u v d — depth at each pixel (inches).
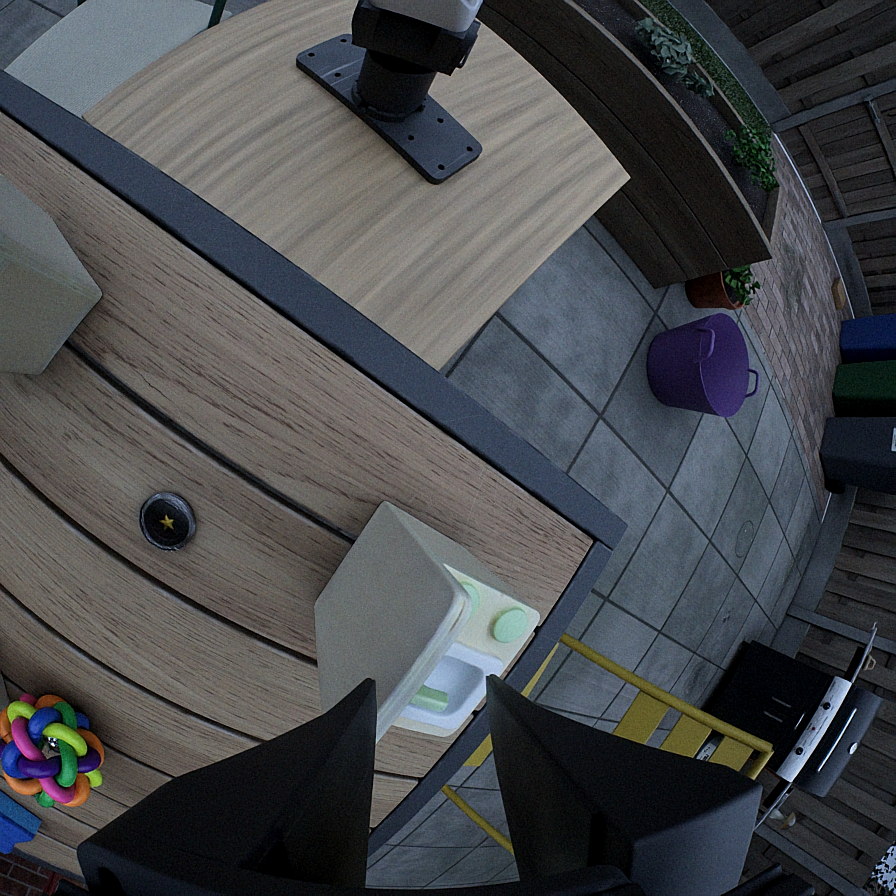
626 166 35.42
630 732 17.32
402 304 11.50
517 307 42.04
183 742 7.23
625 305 48.44
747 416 63.66
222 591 7.71
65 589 6.05
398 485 9.18
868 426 72.32
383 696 4.12
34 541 5.67
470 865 50.12
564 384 45.36
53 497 5.91
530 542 10.77
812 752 41.22
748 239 32.80
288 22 8.43
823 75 43.60
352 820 2.00
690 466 56.62
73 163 5.34
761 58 53.94
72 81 8.45
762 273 65.01
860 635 62.45
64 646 5.91
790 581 85.75
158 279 6.63
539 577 11.03
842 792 37.01
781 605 85.26
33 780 3.09
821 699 48.00
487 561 10.29
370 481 8.91
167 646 7.19
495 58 11.75
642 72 23.61
